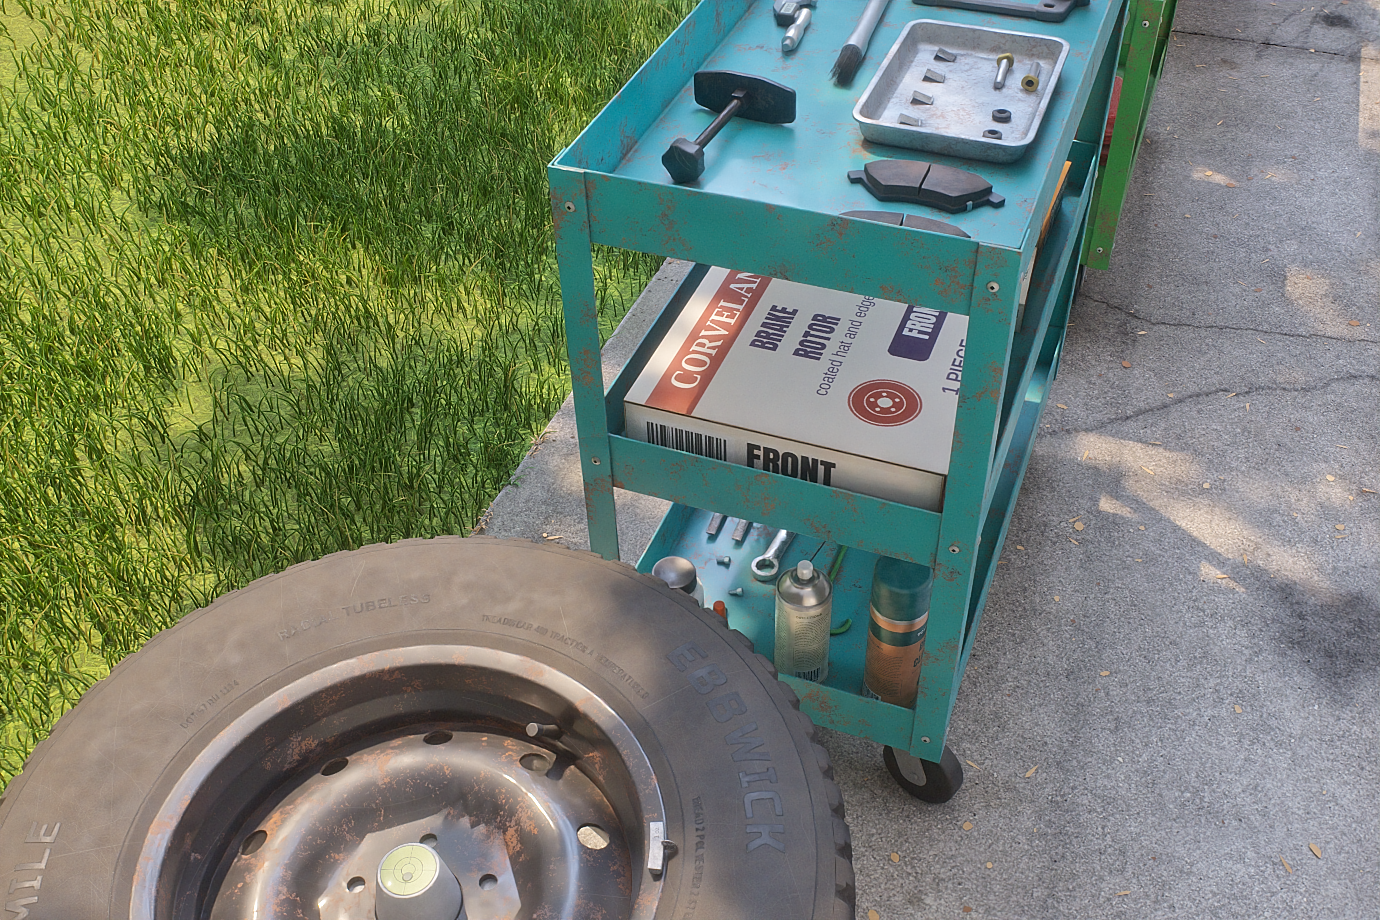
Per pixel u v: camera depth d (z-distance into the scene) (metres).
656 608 1.182
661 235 1.177
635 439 1.398
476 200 2.632
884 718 1.499
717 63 1.466
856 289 1.137
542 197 2.715
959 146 1.283
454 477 2.045
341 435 2.168
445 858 1.109
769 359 1.408
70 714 1.124
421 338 2.344
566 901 1.044
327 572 1.227
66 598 1.896
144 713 1.111
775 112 1.349
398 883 1.037
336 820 1.115
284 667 1.156
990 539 1.763
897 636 1.461
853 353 1.412
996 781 1.647
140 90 3.063
